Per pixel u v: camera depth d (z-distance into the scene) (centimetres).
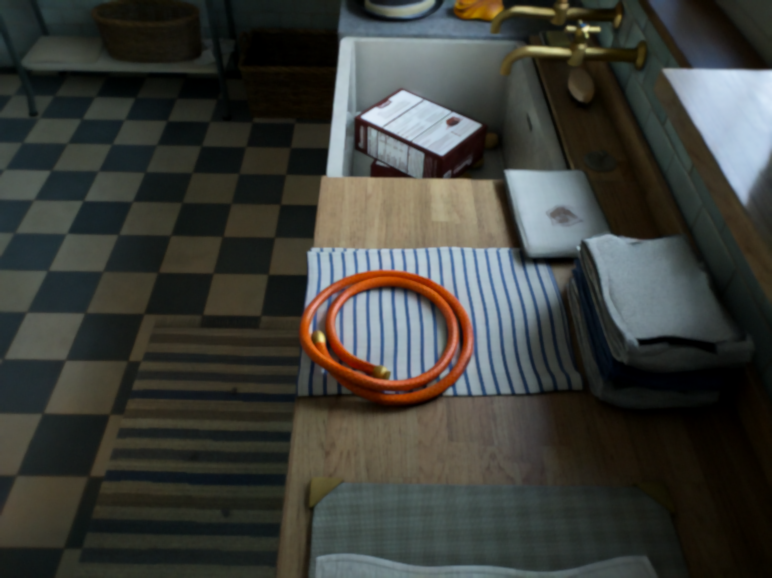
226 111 302.6
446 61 176.7
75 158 281.8
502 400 93.2
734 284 97.8
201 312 222.2
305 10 313.0
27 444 186.5
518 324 102.8
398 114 166.8
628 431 90.0
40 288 228.6
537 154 147.8
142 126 299.9
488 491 82.8
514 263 112.3
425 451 87.3
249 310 223.3
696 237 109.7
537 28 176.0
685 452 88.0
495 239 116.9
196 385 200.9
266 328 217.8
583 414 91.8
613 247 95.1
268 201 264.1
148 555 165.0
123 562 163.7
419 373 95.9
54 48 303.2
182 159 282.7
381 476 84.7
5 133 293.9
